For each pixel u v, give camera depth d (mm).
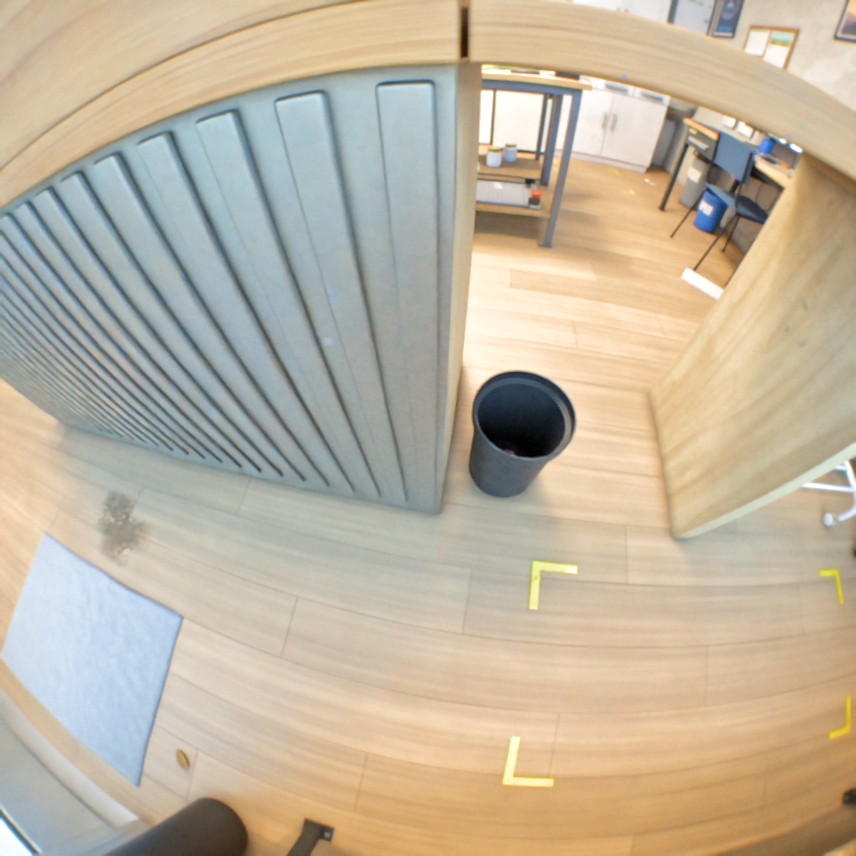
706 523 707
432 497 795
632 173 2555
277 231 278
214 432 736
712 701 572
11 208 247
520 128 2548
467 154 312
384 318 353
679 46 89
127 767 532
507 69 1131
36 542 921
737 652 627
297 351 412
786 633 611
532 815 497
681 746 525
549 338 1311
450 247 266
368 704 690
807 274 413
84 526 965
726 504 644
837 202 302
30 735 509
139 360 514
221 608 828
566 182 2298
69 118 148
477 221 1890
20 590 805
